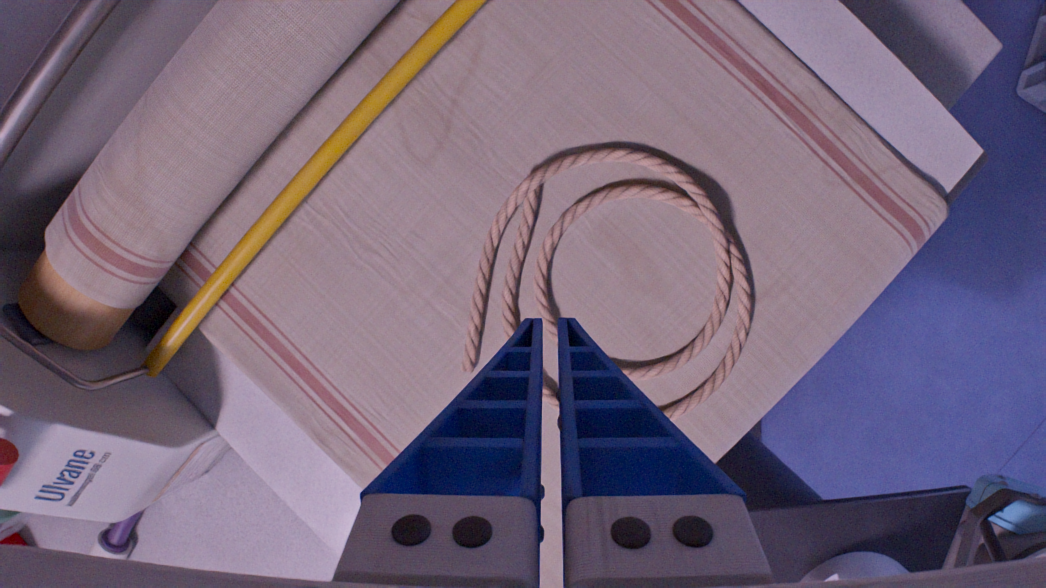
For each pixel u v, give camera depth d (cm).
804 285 47.1
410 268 50.2
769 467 68.6
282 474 52.3
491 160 49.1
